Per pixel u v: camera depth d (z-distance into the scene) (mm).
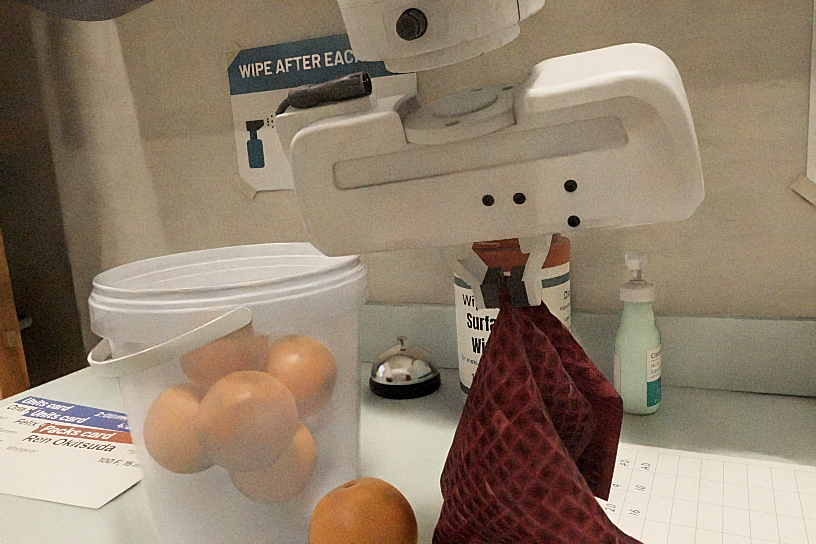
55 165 1074
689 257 705
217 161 938
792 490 493
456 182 312
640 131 273
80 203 1068
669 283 718
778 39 634
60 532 507
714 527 455
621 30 689
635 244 725
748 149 662
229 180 936
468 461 362
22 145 1097
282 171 891
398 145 311
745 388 685
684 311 717
